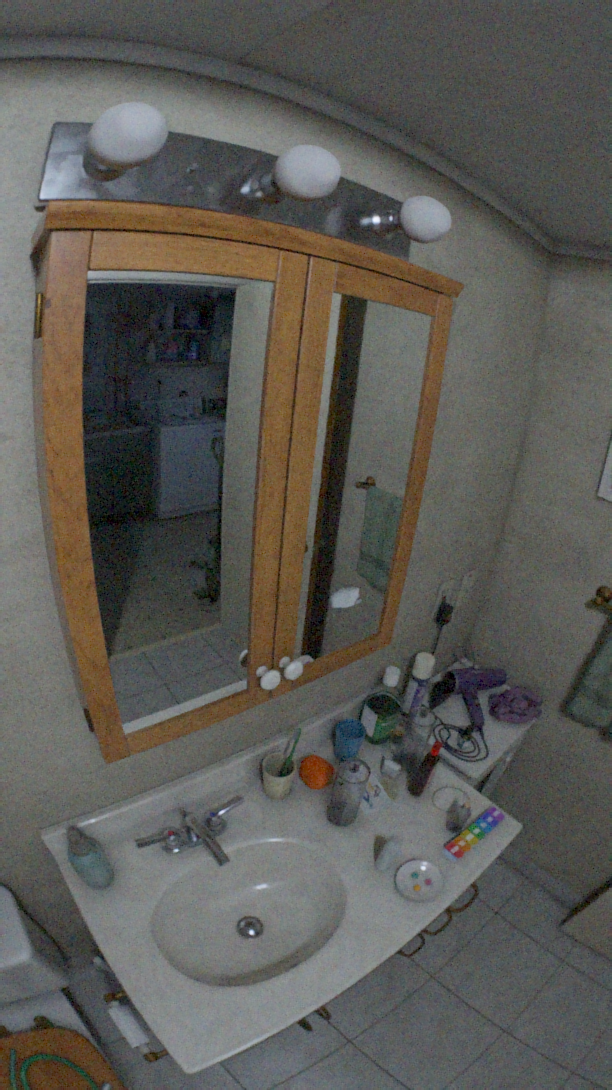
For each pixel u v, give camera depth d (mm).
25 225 342
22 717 598
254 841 866
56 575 487
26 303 392
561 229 842
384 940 664
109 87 288
